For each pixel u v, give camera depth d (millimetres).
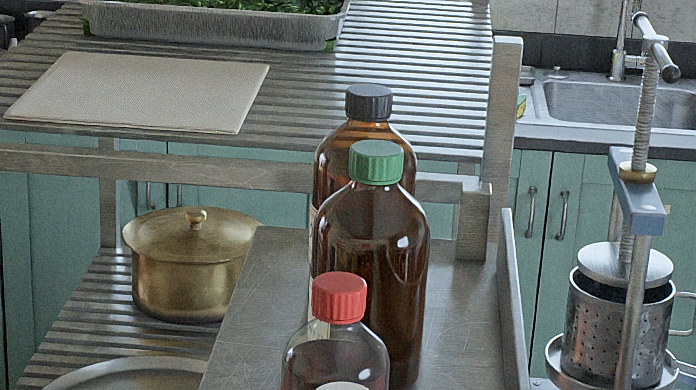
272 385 878
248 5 1598
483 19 1691
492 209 1165
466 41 1594
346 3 1541
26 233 3191
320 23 1486
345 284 735
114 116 1238
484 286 1038
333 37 1502
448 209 3095
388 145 845
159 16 1498
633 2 3187
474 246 1079
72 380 1569
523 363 819
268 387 875
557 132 3030
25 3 3590
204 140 1217
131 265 1903
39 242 3206
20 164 1186
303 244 1097
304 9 1603
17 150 1182
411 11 1712
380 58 1494
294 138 1223
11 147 1187
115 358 1606
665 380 1799
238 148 3071
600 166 3020
